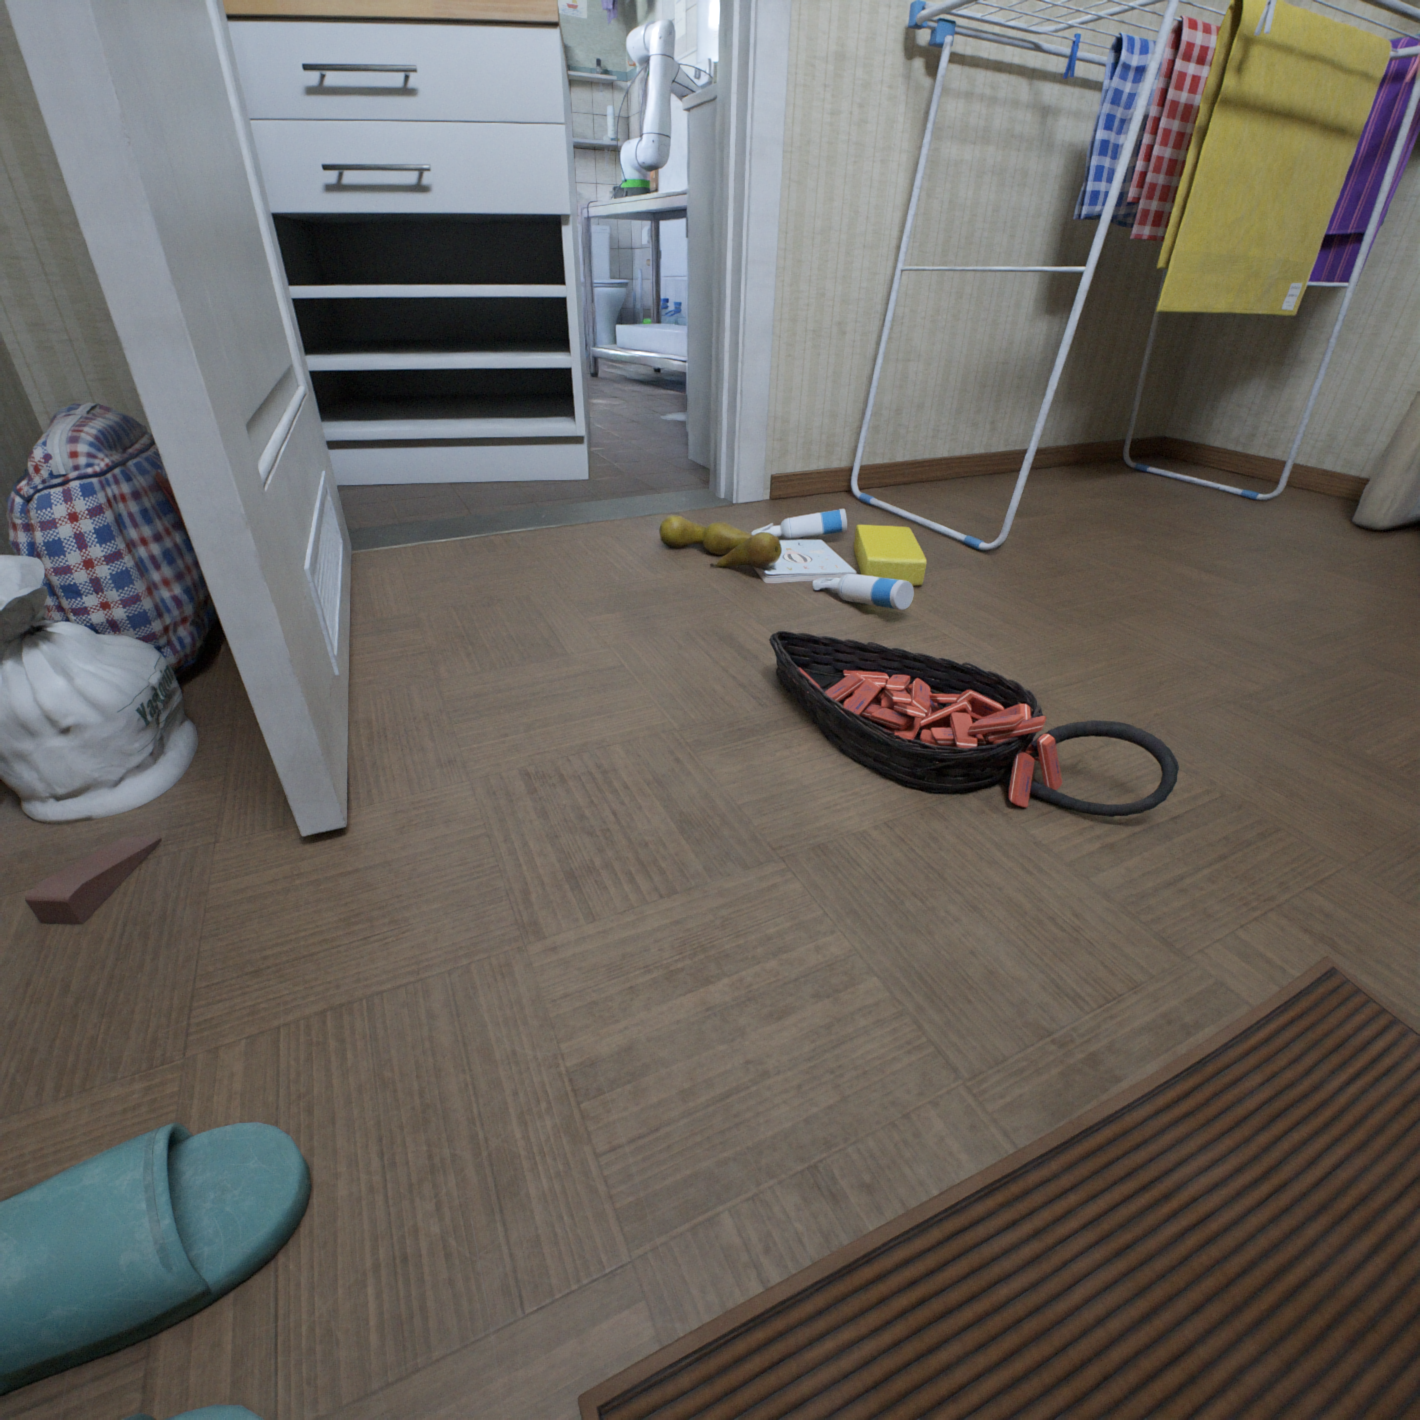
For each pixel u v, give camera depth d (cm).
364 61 132.5
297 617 63.0
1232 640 106.6
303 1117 44.5
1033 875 63.8
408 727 83.4
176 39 60.5
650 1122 44.7
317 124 136.6
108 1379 33.2
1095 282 180.9
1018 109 149.6
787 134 132.9
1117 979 54.2
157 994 52.0
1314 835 68.6
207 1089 45.9
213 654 98.8
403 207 145.6
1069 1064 48.2
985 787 74.8
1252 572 132.4
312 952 55.6
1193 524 158.6
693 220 174.1
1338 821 70.4
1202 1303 35.9
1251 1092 45.7
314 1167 42.0
